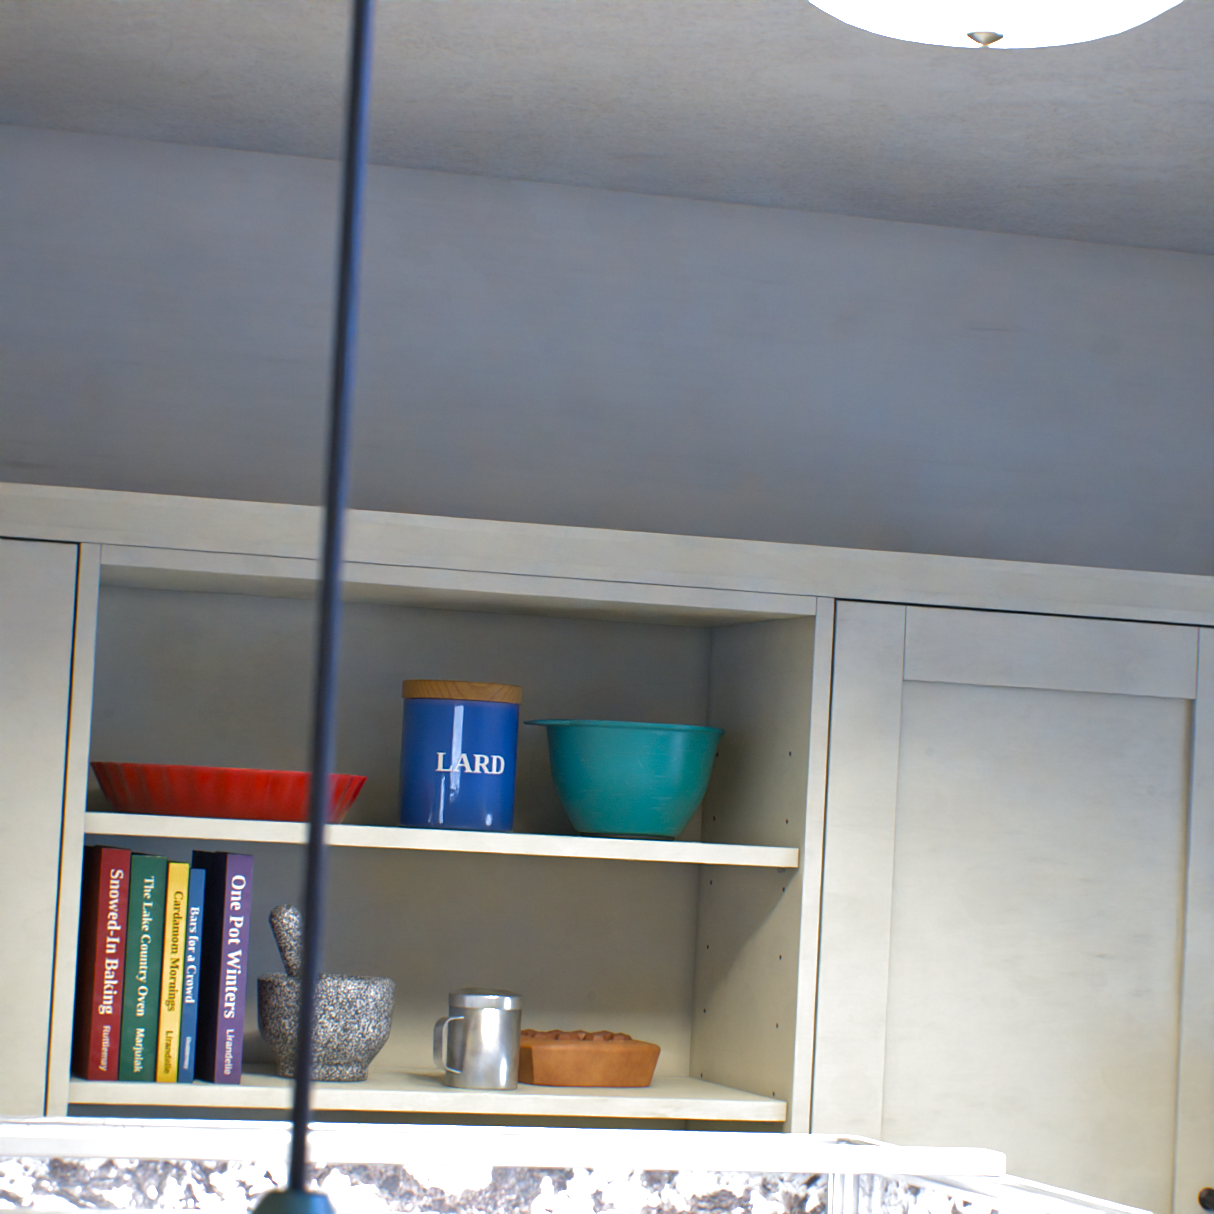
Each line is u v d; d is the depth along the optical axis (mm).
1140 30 2766
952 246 3692
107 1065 3084
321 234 3489
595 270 3573
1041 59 2886
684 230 3604
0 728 3037
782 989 3286
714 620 3424
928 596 3299
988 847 3318
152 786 3148
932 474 3675
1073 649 3344
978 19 2321
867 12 2348
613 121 3231
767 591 3253
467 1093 3161
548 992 3486
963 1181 2558
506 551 3169
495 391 3536
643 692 3529
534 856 3488
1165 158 3269
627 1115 3205
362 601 3413
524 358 3547
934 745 3306
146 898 3104
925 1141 3287
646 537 3194
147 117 3326
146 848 3372
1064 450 3722
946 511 3678
